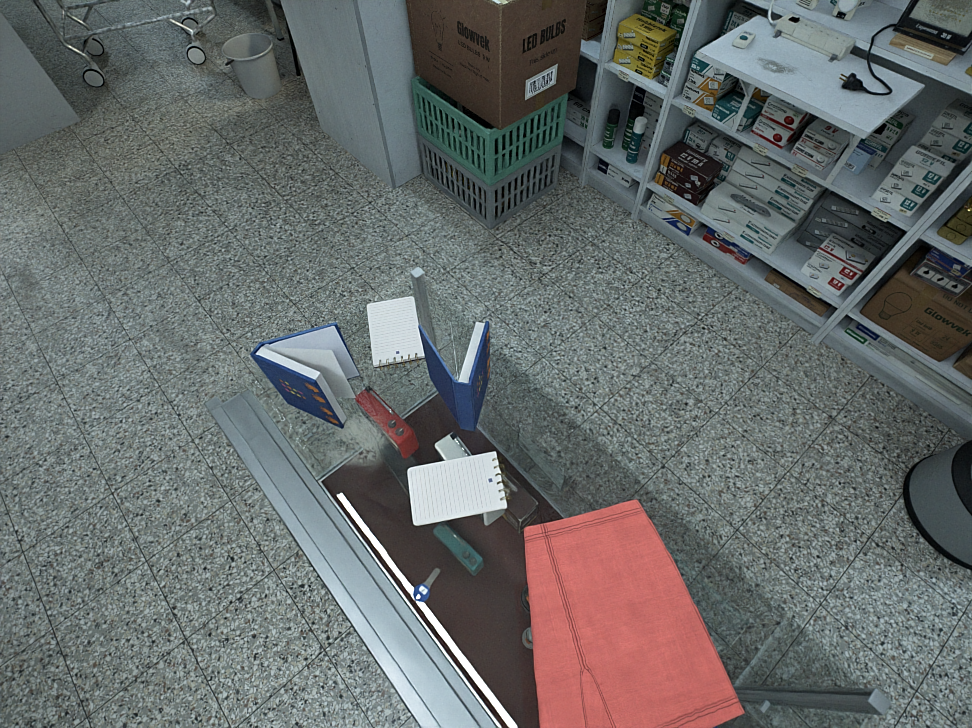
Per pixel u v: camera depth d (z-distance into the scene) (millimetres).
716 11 1718
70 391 1991
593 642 675
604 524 756
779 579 1596
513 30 1706
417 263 2301
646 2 1919
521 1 1651
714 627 1530
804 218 1971
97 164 2706
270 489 836
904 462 1783
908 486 1704
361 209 2489
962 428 1812
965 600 1554
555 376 1987
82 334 2132
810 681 1454
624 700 643
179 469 1818
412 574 1189
